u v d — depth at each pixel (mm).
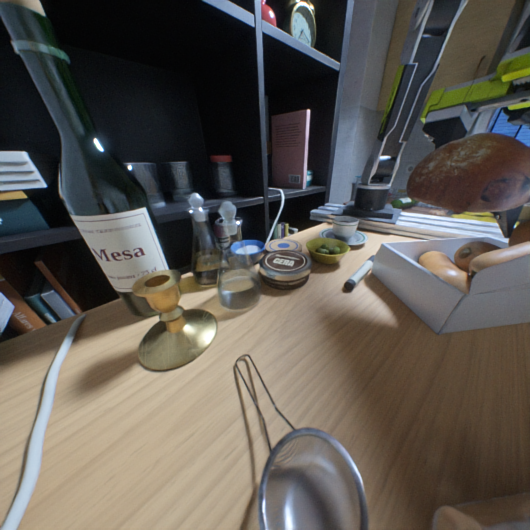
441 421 152
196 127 666
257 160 523
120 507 116
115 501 118
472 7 976
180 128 636
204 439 144
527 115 237
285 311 263
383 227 538
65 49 434
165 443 142
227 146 602
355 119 1316
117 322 249
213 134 637
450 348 210
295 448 130
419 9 331
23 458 136
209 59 504
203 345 210
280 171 732
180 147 656
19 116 426
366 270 333
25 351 212
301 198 871
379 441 142
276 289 308
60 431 149
